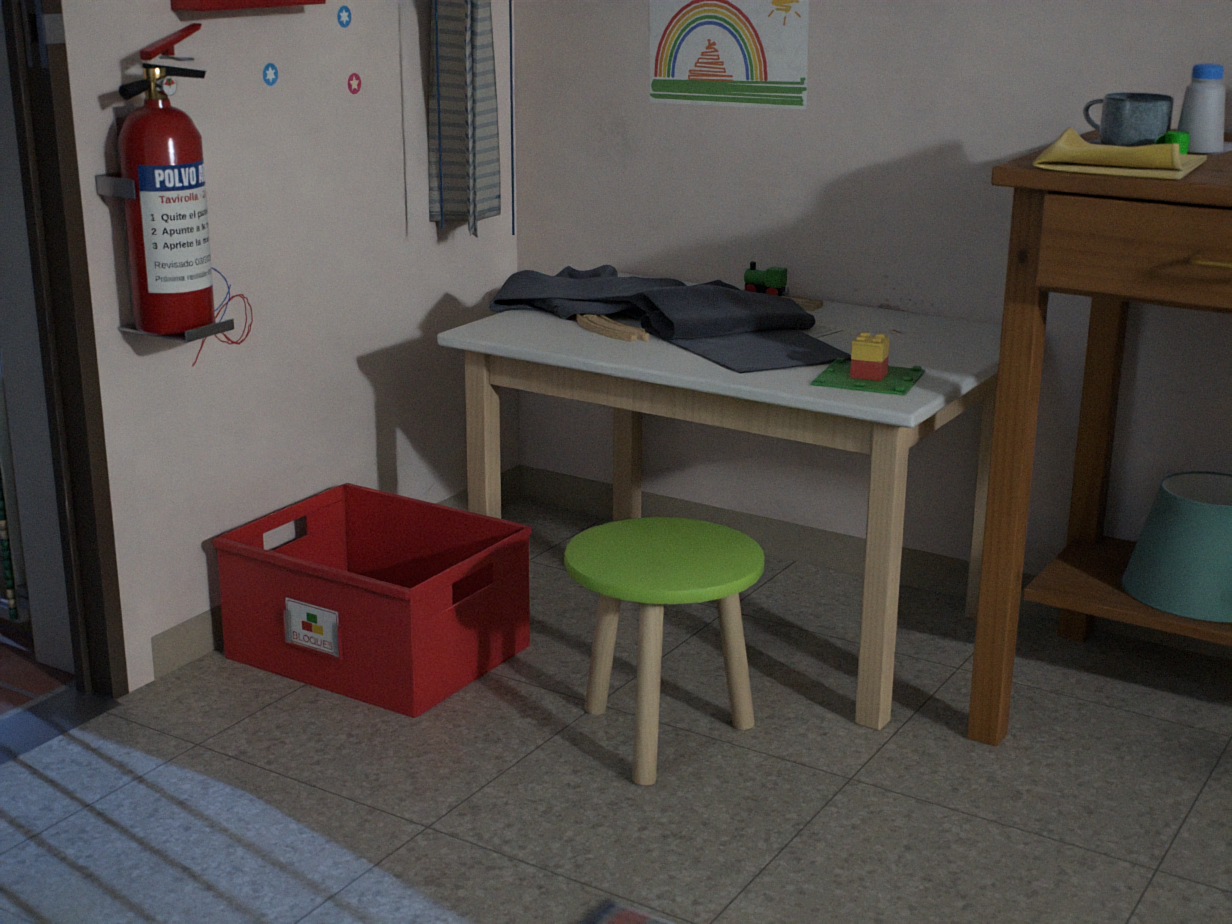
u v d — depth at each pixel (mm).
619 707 2391
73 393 2262
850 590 2807
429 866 1994
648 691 2149
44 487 2400
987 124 2537
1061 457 2618
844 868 1997
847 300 2742
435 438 2960
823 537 2887
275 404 2585
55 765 2222
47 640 2496
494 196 2879
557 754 2258
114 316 2277
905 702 2414
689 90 2792
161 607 2452
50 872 1979
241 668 2504
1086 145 2124
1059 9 2434
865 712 2332
